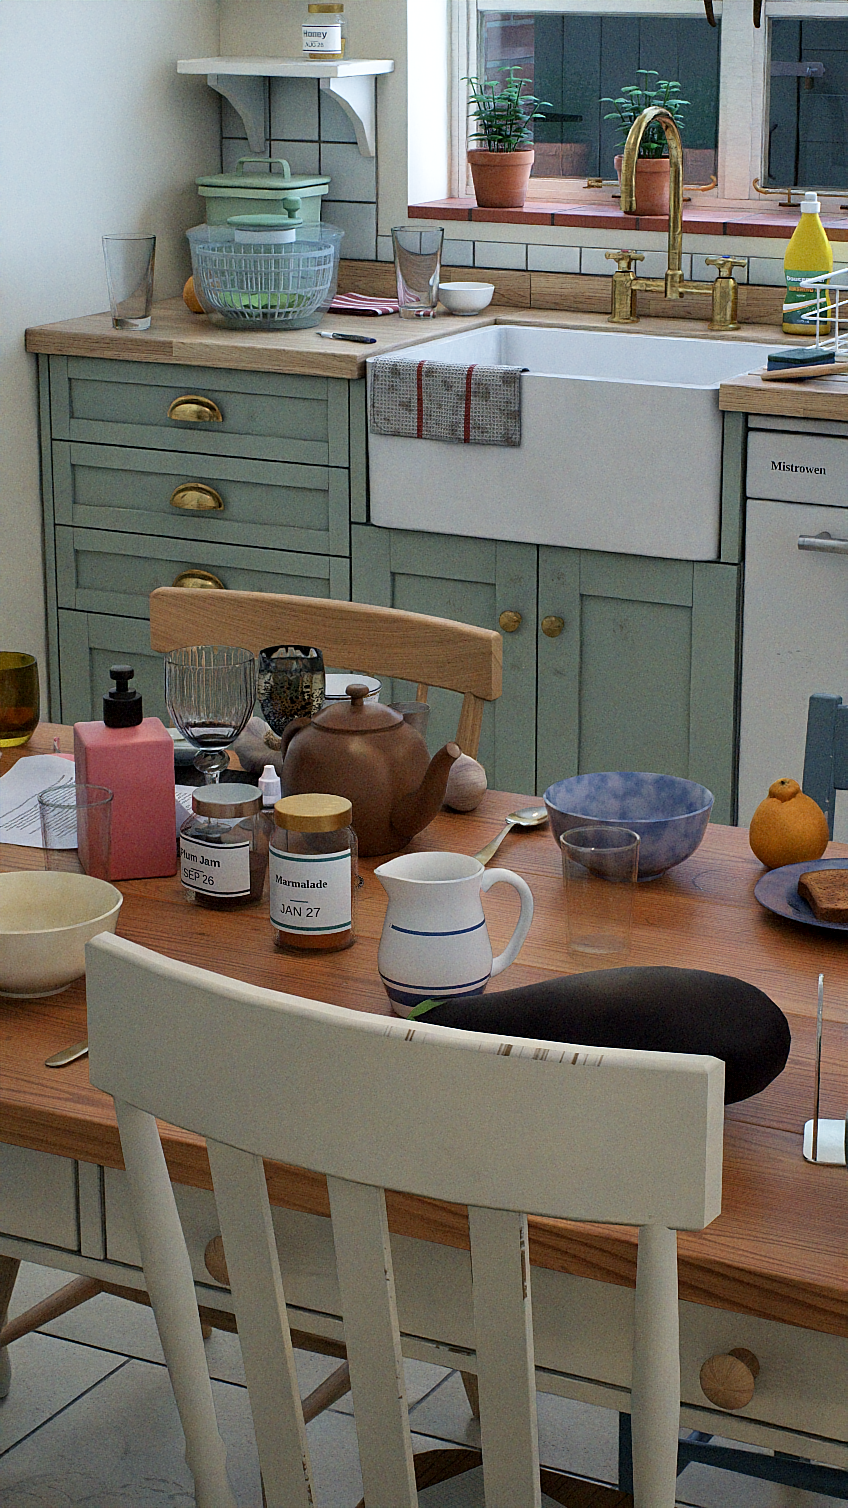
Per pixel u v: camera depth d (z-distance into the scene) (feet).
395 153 16.927
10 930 7.848
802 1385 6.237
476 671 9.755
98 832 8.438
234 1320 10.078
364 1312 5.695
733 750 14.661
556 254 16.572
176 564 15.973
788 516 14.213
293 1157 5.598
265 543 15.640
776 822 8.495
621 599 14.756
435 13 16.962
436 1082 5.395
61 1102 6.938
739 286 16.066
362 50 16.867
